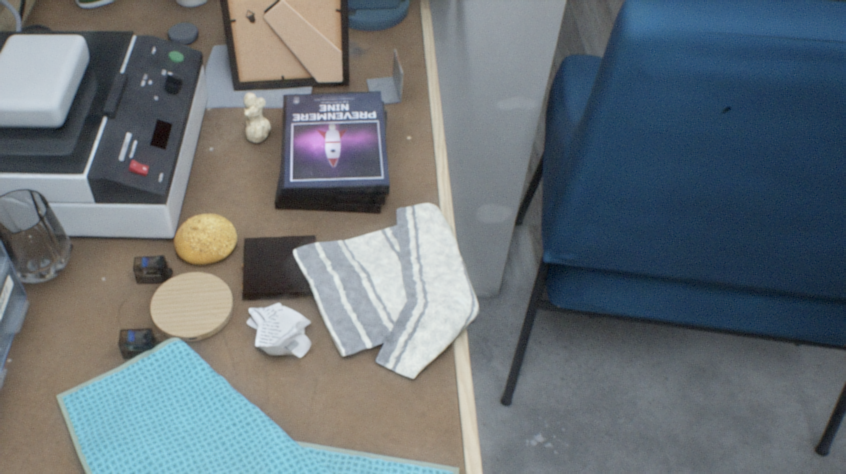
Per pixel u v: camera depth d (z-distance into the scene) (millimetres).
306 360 878
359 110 1080
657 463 1748
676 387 1865
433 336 856
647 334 1964
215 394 840
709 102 1089
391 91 1166
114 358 894
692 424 1802
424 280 917
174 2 1358
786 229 1279
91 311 939
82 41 1024
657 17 1024
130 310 937
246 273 944
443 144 1091
